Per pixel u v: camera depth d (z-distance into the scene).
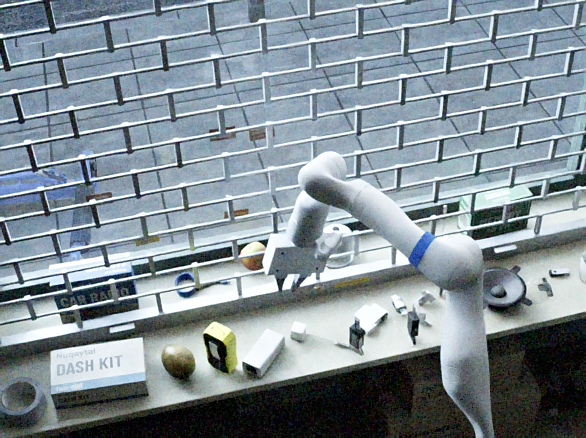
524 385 2.532
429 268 1.731
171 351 2.165
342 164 1.844
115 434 2.279
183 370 2.153
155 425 2.296
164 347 2.194
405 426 2.473
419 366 2.394
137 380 2.118
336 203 1.815
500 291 2.312
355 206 1.793
